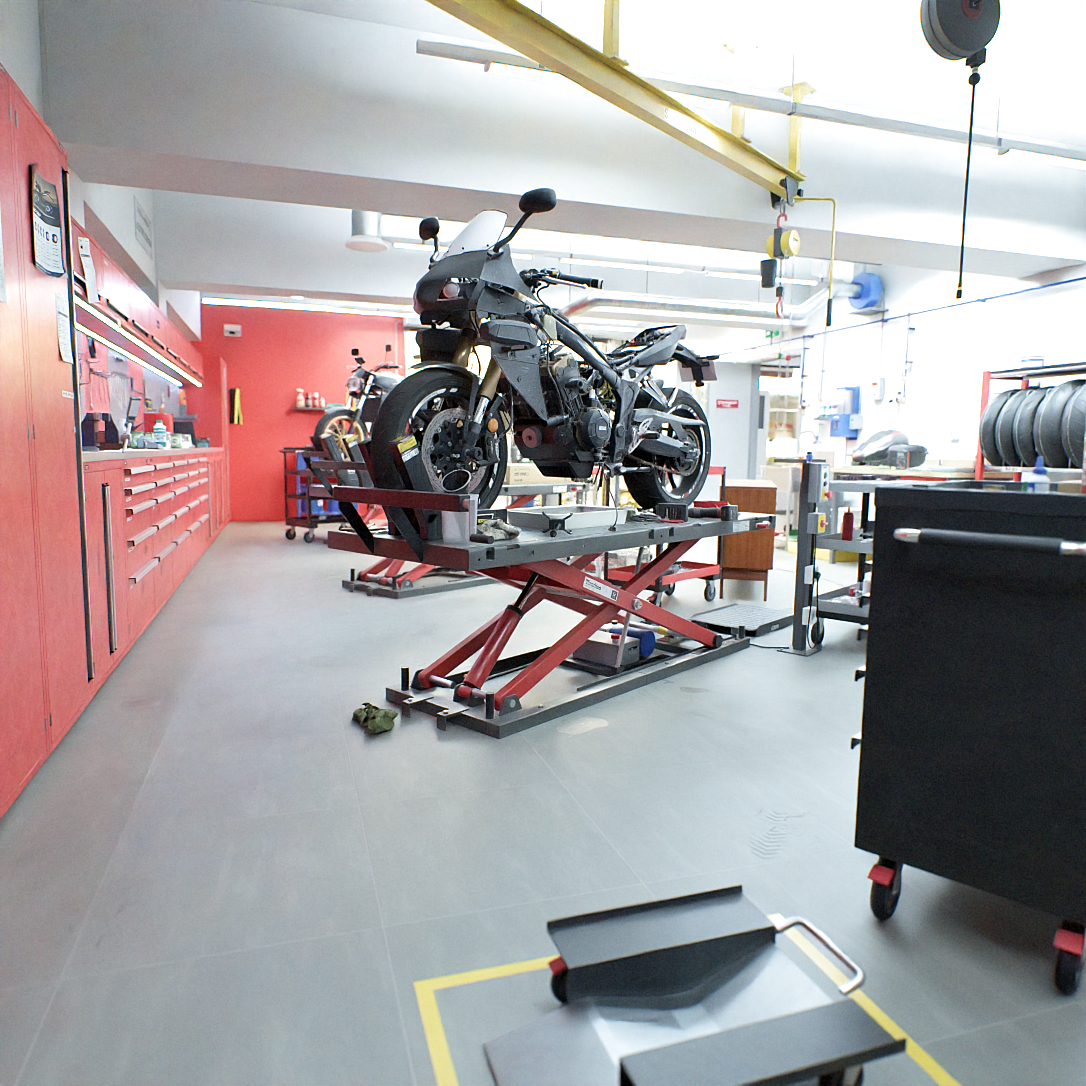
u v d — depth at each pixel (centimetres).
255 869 189.3
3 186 216.2
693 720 298.9
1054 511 142.8
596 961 139.1
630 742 275.4
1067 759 144.6
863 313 754.0
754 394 968.6
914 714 162.0
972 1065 131.6
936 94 464.2
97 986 147.7
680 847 202.9
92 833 205.6
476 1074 128.3
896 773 165.3
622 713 305.7
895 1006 145.5
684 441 377.0
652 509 377.2
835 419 783.6
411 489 262.6
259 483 1048.4
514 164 423.6
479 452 273.2
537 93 423.0
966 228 516.7
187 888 180.8
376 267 711.5
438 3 267.1
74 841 201.3
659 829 212.4
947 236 512.9
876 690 166.8
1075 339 564.9
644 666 351.2
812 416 849.8
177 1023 138.6
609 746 271.4
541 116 425.0
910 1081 128.1
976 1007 145.5
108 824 210.6
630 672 343.5
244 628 438.1
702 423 387.6
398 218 712.5
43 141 253.6
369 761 255.4
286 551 759.3
